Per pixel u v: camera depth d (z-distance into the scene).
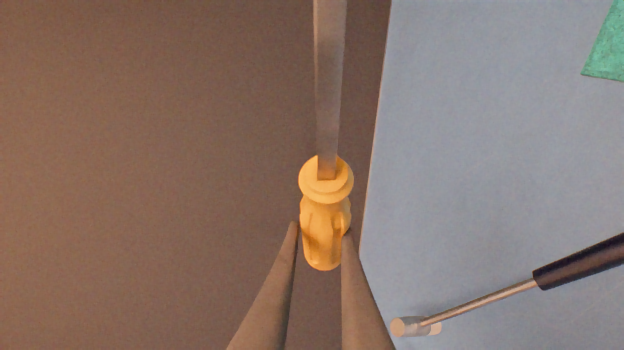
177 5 0.422
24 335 0.338
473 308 0.348
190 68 0.427
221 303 0.434
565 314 0.312
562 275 0.293
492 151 0.398
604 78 0.320
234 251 0.445
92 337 0.366
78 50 0.370
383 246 0.503
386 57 0.578
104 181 0.377
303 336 0.488
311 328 0.495
